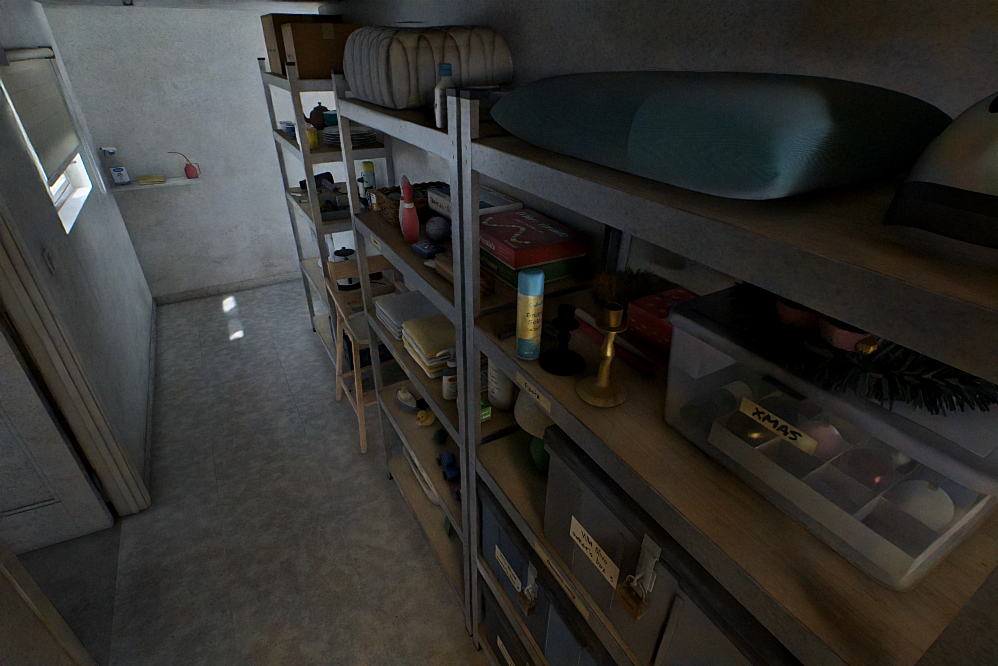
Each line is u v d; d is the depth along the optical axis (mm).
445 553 1964
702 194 584
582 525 913
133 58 3313
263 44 3628
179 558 2059
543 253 1233
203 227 3959
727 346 640
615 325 794
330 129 2577
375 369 2149
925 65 662
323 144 2574
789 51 802
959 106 642
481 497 1342
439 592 1939
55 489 2000
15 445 1873
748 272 480
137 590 1937
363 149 2465
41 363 1823
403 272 1433
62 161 2411
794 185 493
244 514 2254
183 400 2969
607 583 886
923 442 477
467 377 1188
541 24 1307
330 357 3249
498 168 835
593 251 1350
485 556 1464
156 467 2499
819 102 527
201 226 3949
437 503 2153
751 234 467
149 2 2854
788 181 476
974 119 389
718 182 521
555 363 931
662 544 716
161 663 1710
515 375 970
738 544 612
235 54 3573
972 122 388
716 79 640
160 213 3774
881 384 525
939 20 639
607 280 1135
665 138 564
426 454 1864
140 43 3297
